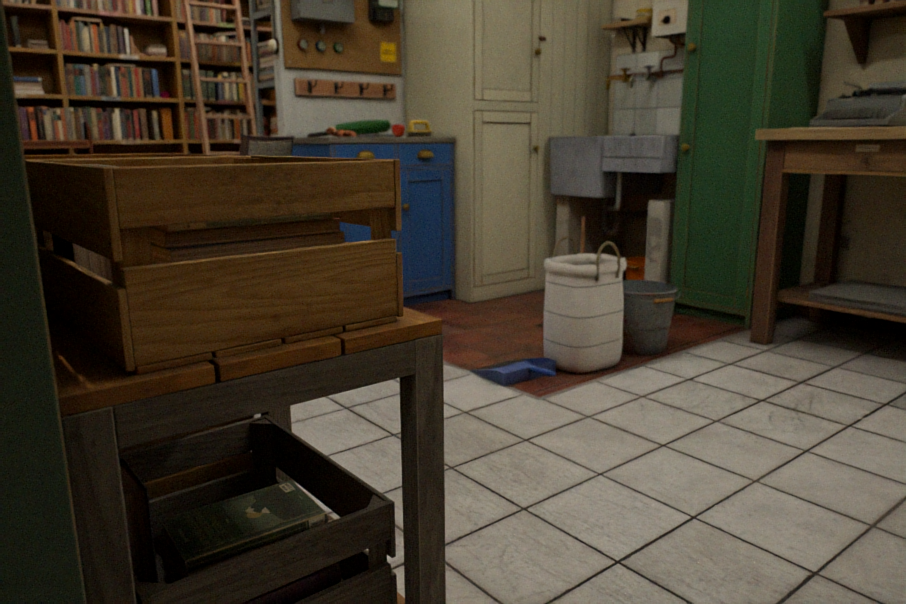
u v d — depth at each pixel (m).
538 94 3.888
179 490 1.292
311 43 3.607
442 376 0.937
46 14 4.892
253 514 0.979
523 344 3.050
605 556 1.494
